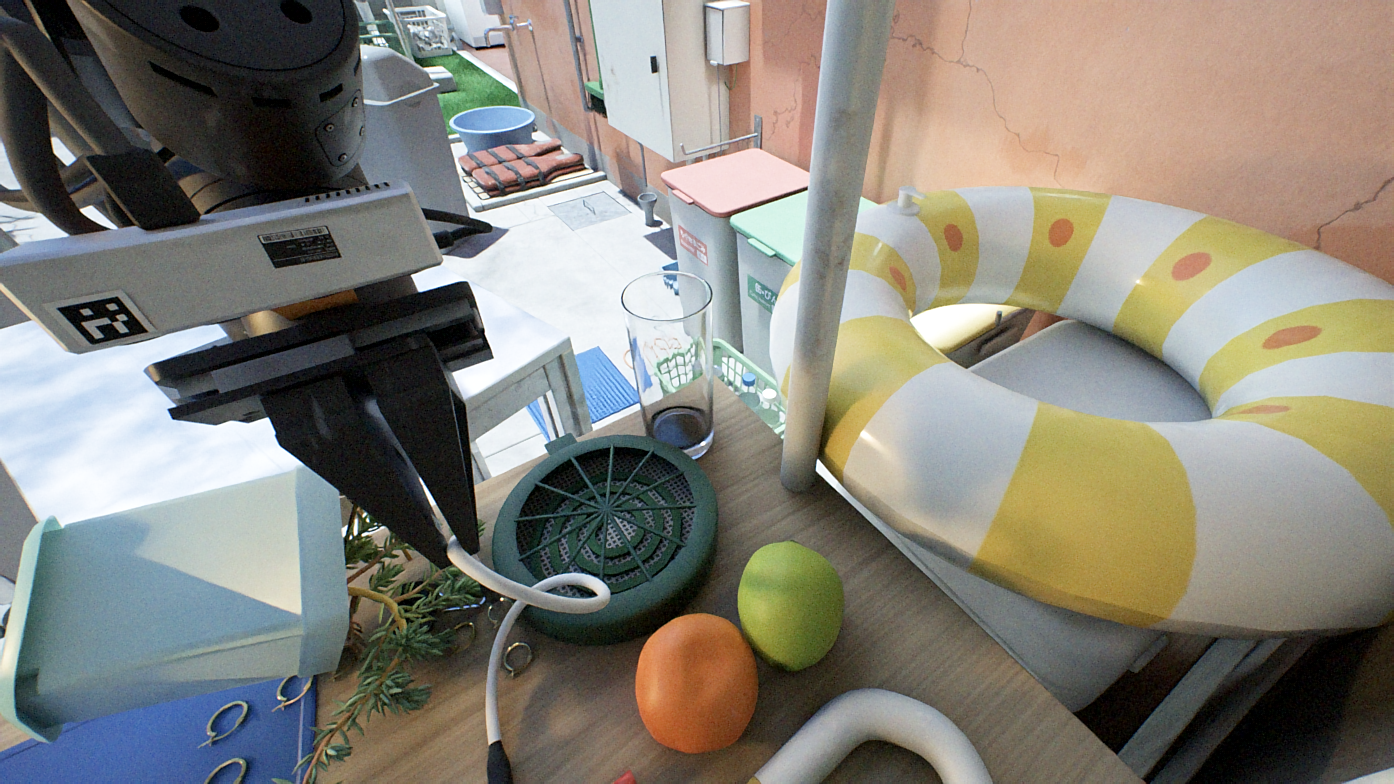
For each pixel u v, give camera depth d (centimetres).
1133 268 54.7
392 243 17.8
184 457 48.6
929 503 36.0
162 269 15.7
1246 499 31.4
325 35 17.5
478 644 36.5
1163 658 70.5
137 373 56.7
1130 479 32.3
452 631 36.2
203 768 32.4
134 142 43.1
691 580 36.0
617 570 38.4
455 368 28.4
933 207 58.0
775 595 31.7
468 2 473.0
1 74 14.3
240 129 17.9
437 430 23.0
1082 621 39.1
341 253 17.3
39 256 14.7
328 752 28.3
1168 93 91.8
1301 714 43.4
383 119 194.4
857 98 25.1
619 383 170.8
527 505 43.1
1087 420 35.6
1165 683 68.5
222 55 16.1
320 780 31.7
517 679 34.8
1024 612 40.4
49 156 15.5
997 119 113.9
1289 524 30.9
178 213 16.1
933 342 100.4
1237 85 85.8
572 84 278.8
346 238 17.2
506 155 285.3
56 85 14.3
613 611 34.2
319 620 28.8
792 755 29.6
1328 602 31.2
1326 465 32.5
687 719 29.0
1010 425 35.0
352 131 20.5
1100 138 101.1
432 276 69.7
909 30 122.1
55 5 21.8
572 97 285.1
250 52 16.4
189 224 16.2
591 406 163.5
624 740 32.3
